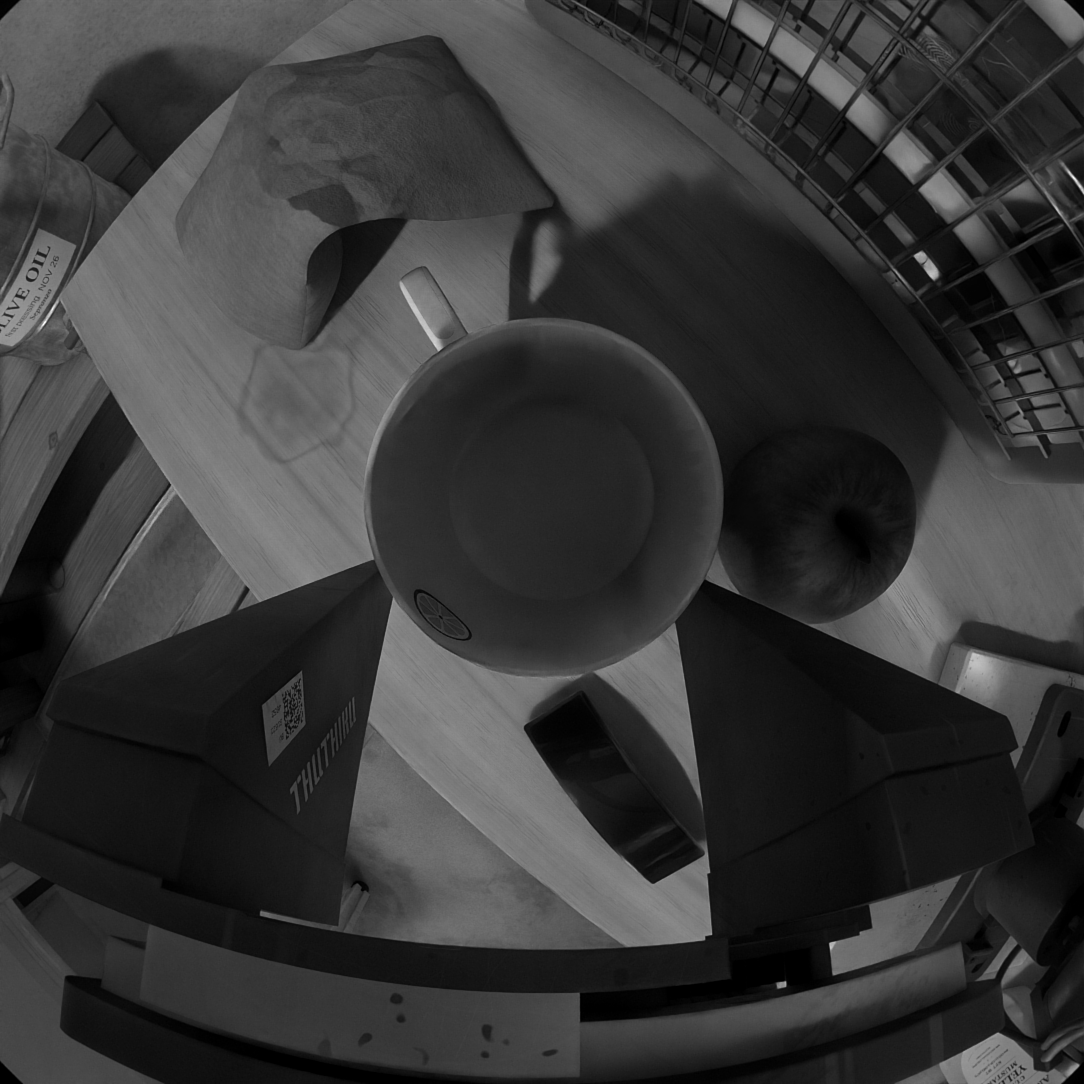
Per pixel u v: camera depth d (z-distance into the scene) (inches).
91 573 33.09
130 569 32.50
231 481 8.19
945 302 5.30
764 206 7.42
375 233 7.75
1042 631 7.71
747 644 3.83
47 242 12.98
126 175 17.82
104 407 32.00
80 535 32.91
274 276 6.40
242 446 8.13
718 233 7.51
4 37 9.08
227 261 6.68
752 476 6.17
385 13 7.33
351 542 8.16
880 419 7.62
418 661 8.26
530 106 7.45
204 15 18.15
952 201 3.91
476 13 7.27
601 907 8.50
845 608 5.76
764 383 7.68
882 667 3.04
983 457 6.73
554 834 8.41
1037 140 2.54
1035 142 2.57
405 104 6.27
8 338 14.27
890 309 6.41
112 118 18.34
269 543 8.23
